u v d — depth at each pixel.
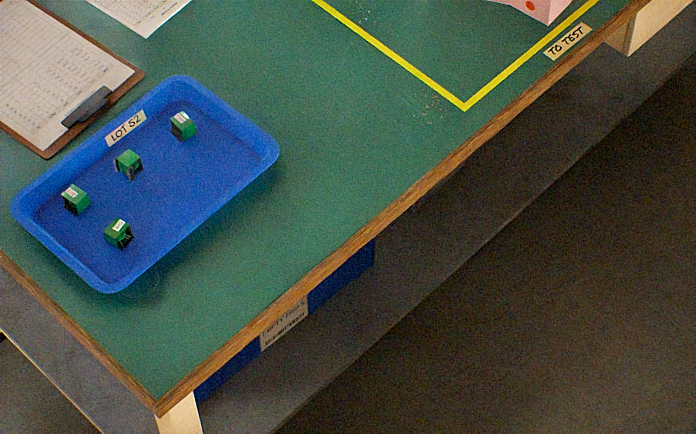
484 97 2.258
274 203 2.140
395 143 2.205
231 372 2.588
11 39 2.339
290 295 2.045
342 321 2.671
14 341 2.663
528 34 2.336
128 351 1.992
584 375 2.809
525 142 2.918
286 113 2.244
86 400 2.579
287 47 2.326
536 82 2.275
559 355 2.836
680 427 2.739
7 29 2.352
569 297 2.916
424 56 2.311
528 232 3.013
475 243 2.771
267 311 2.028
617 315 2.889
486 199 2.834
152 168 2.180
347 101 2.257
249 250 2.091
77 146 2.210
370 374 2.817
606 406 2.768
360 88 2.272
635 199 3.061
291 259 2.080
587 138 2.922
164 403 1.947
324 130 2.222
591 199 3.062
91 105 2.246
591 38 2.329
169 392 1.953
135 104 2.217
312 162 2.185
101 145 2.185
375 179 2.165
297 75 2.290
